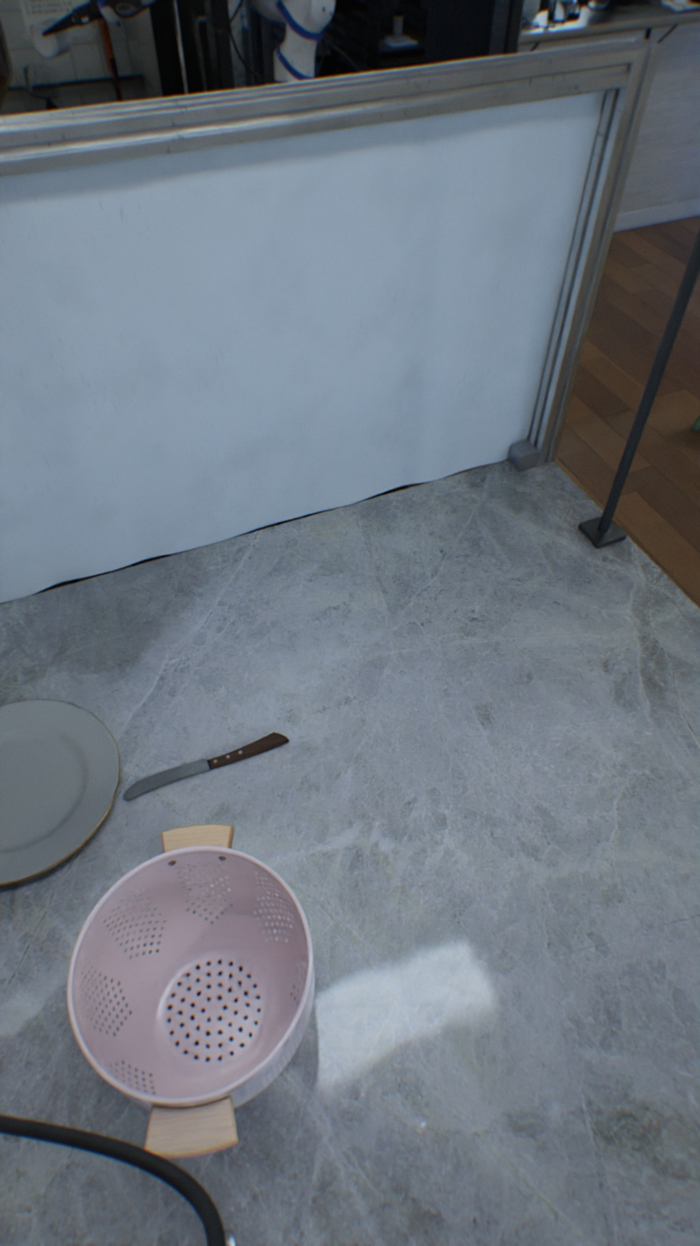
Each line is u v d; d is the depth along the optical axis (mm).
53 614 1209
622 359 3178
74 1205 720
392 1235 705
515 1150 747
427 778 1017
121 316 984
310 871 932
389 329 1160
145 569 1275
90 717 1053
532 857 944
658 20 3086
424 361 1236
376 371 1204
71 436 1072
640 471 2685
